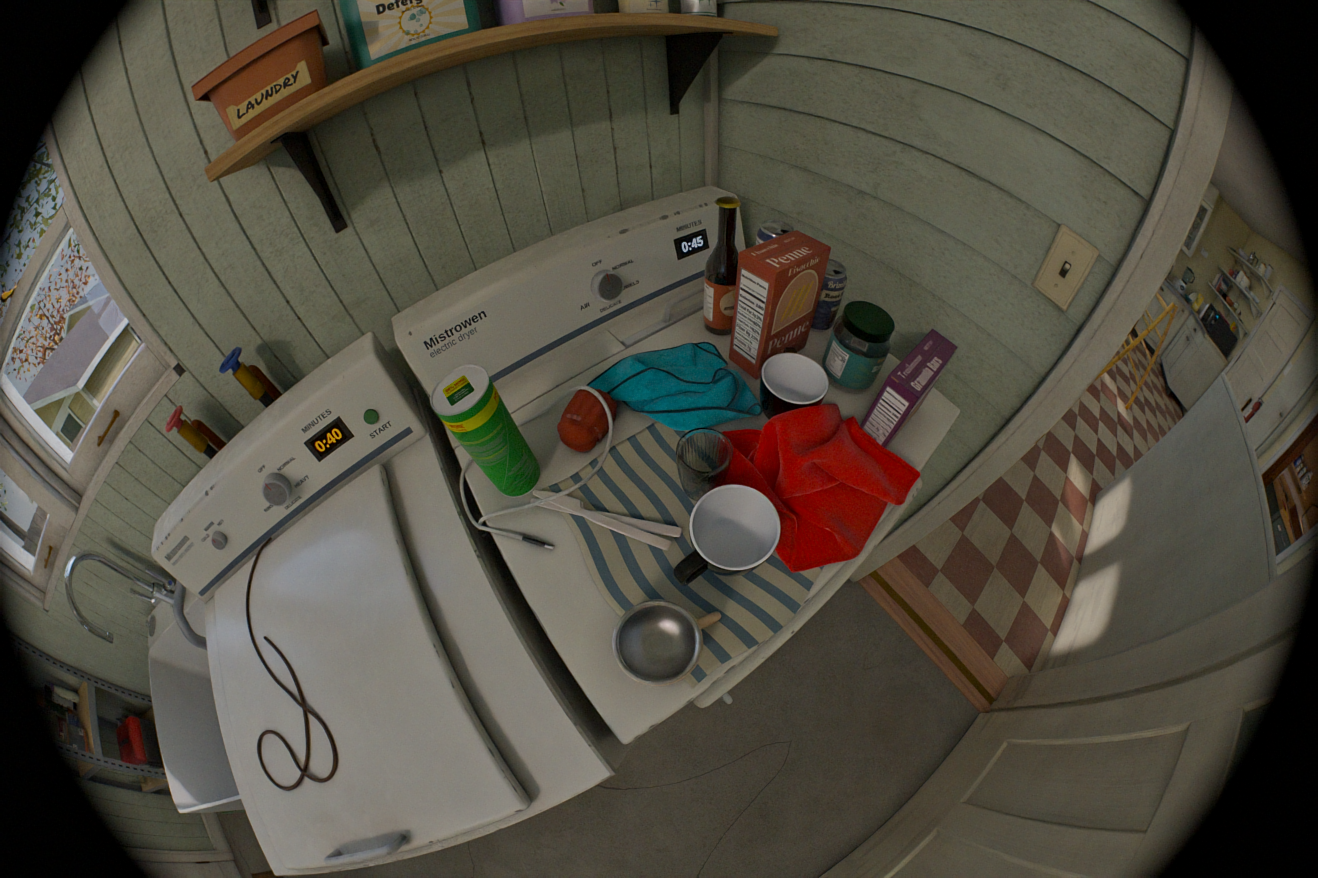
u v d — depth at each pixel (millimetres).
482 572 411
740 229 705
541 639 430
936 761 731
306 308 447
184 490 322
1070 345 327
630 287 635
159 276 202
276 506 415
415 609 359
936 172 393
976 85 244
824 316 580
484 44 247
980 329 476
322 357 518
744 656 342
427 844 189
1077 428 1431
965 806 448
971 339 499
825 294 546
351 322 524
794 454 407
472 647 356
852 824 665
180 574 294
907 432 485
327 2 146
